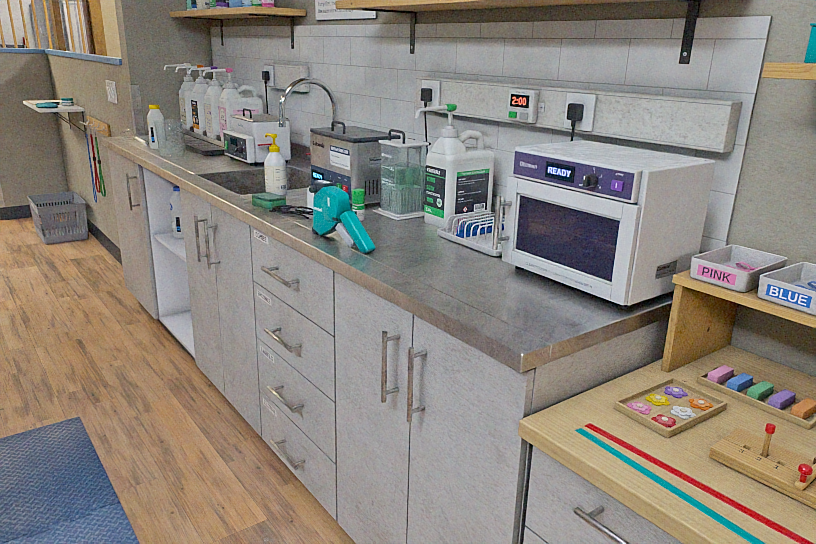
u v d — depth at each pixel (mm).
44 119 5070
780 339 1320
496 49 1797
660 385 1201
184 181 2315
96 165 4268
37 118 5041
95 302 3561
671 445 1038
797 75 1028
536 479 1134
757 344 1360
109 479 2139
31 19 10298
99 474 2147
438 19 1978
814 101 1197
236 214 1970
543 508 1132
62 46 4829
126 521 1947
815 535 855
